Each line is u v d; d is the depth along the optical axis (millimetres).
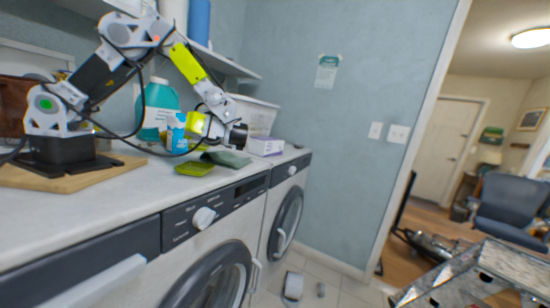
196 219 440
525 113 2836
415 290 1116
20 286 218
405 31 1109
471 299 695
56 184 323
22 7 618
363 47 1212
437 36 1052
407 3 1084
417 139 1159
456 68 2986
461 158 3388
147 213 339
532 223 1858
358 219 1404
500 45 2150
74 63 745
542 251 1574
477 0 1568
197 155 705
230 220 606
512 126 3031
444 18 1028
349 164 1367
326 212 1503
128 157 512
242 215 671
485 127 3194
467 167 3379
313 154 1471
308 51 1362
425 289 1130
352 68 1259
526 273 710
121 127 954
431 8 1044
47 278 237
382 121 1234
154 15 349
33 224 250
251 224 759
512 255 822
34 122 484
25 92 466
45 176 337
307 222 1590
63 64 726
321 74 1348
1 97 443
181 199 401
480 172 3133
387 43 1155
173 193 395
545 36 1760
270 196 870
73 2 633
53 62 703
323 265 1573
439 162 3606
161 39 360
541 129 2517
